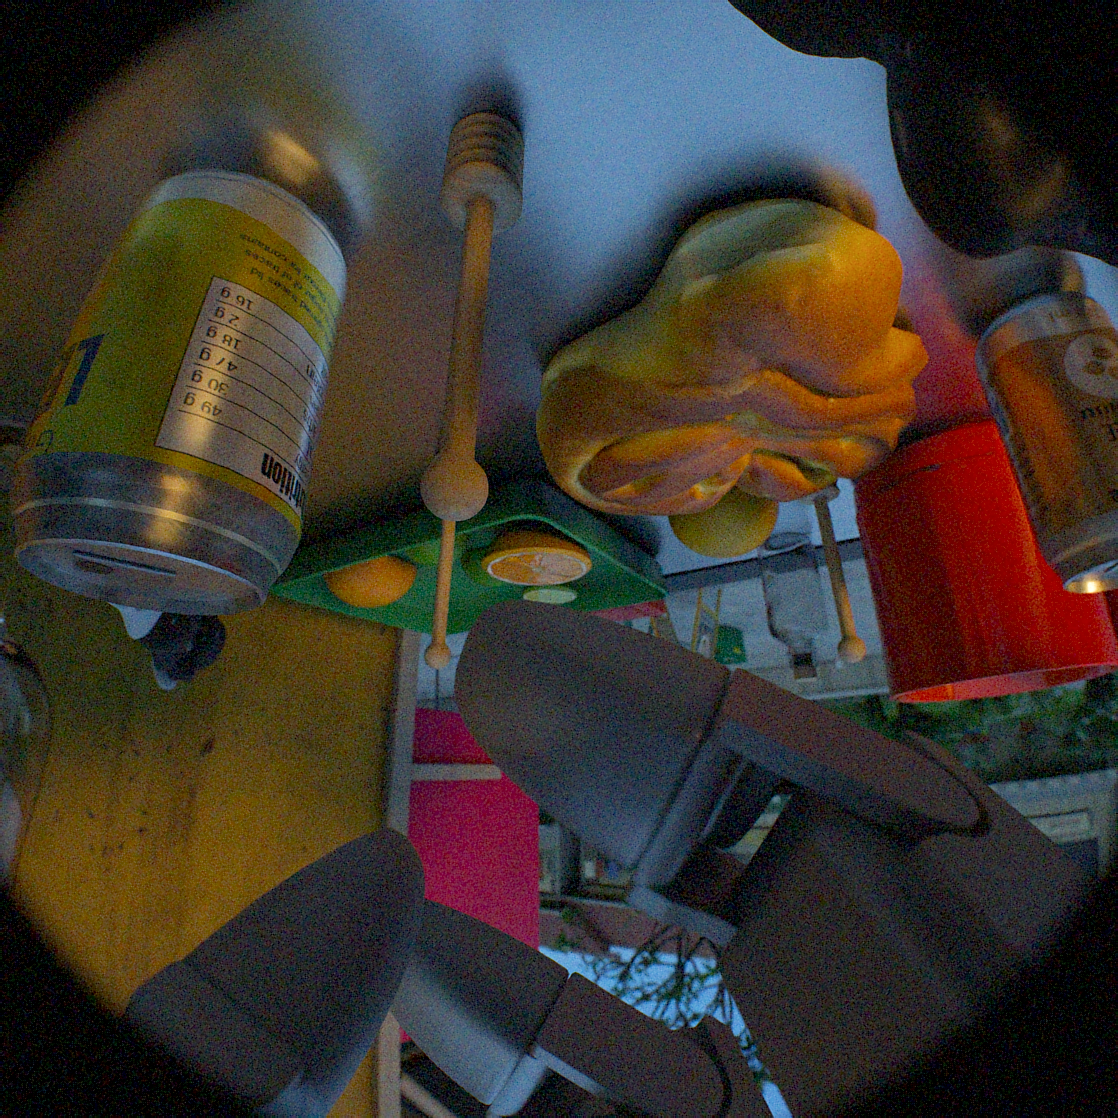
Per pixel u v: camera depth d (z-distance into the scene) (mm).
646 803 56
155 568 122
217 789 501
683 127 137
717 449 200
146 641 231
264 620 583
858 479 306
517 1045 70
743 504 320
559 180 152
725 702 55
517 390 242
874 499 286
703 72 123
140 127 127
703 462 204
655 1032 74
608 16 112
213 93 122
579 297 193
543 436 224
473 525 308
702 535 333
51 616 416
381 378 233
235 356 121
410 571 428
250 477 119
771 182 151
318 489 326
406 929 56
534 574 366
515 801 862
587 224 166
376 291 189
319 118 132
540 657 63
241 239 129
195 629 246
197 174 132
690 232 158
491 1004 74
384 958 51
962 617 234
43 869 362
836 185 150
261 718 556
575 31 115
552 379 219
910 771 53
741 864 66
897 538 269
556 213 162
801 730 55
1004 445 190
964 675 227
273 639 587
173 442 107
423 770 713
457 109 132
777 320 152
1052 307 170
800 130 136
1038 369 170
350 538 373
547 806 63
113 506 101
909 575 260
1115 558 146
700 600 3085
